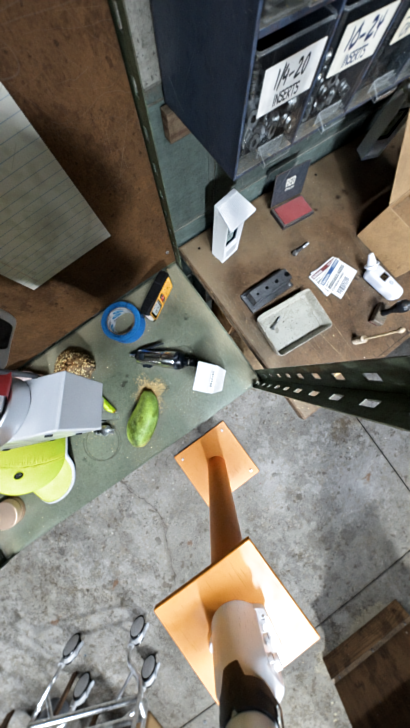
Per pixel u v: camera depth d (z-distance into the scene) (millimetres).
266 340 420
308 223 449
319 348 417
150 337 464
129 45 143
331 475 1194
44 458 367
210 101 158
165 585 1135
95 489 429
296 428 1228
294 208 439
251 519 1172
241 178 383
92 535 1170
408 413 108
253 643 345
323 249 442
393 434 1215
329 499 1178
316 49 127
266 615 398
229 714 271
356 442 1213
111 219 280
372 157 465
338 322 423
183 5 126
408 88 343
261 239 446
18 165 175
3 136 155
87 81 157
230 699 283
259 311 427
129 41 140
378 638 1019
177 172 293
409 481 1183
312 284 433
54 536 1171
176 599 412
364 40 140
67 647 1043
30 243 239
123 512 1184
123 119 192
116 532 1171
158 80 192
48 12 121
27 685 1077
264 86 130
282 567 1139
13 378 141
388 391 134
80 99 163
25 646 1101
